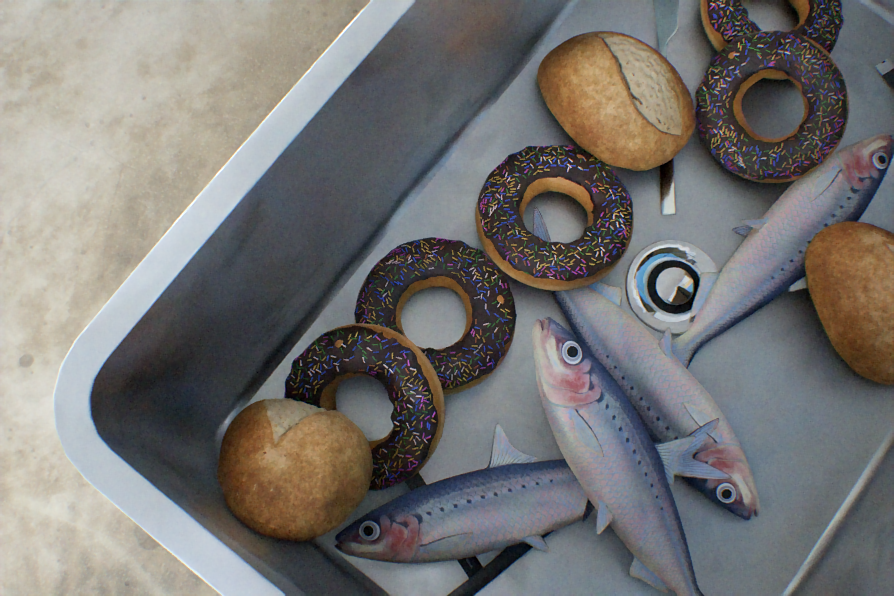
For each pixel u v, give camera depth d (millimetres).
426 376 633
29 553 1311
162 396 569
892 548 576
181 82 1468
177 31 1487
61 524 1321
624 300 708
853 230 666
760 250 690
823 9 727
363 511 674
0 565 1307
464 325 704
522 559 668
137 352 507
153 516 463
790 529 672
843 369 697
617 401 607
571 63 693
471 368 664
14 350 1375
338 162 577
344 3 1498
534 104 742
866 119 741
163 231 1415
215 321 569
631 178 729
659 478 622
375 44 519
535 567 666
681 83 703
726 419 689
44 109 1458
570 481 639
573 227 720
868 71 751
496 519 632
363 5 1497
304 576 537
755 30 723
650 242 718
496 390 694
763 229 693
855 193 691
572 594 662
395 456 636
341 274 708
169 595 1301
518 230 678
